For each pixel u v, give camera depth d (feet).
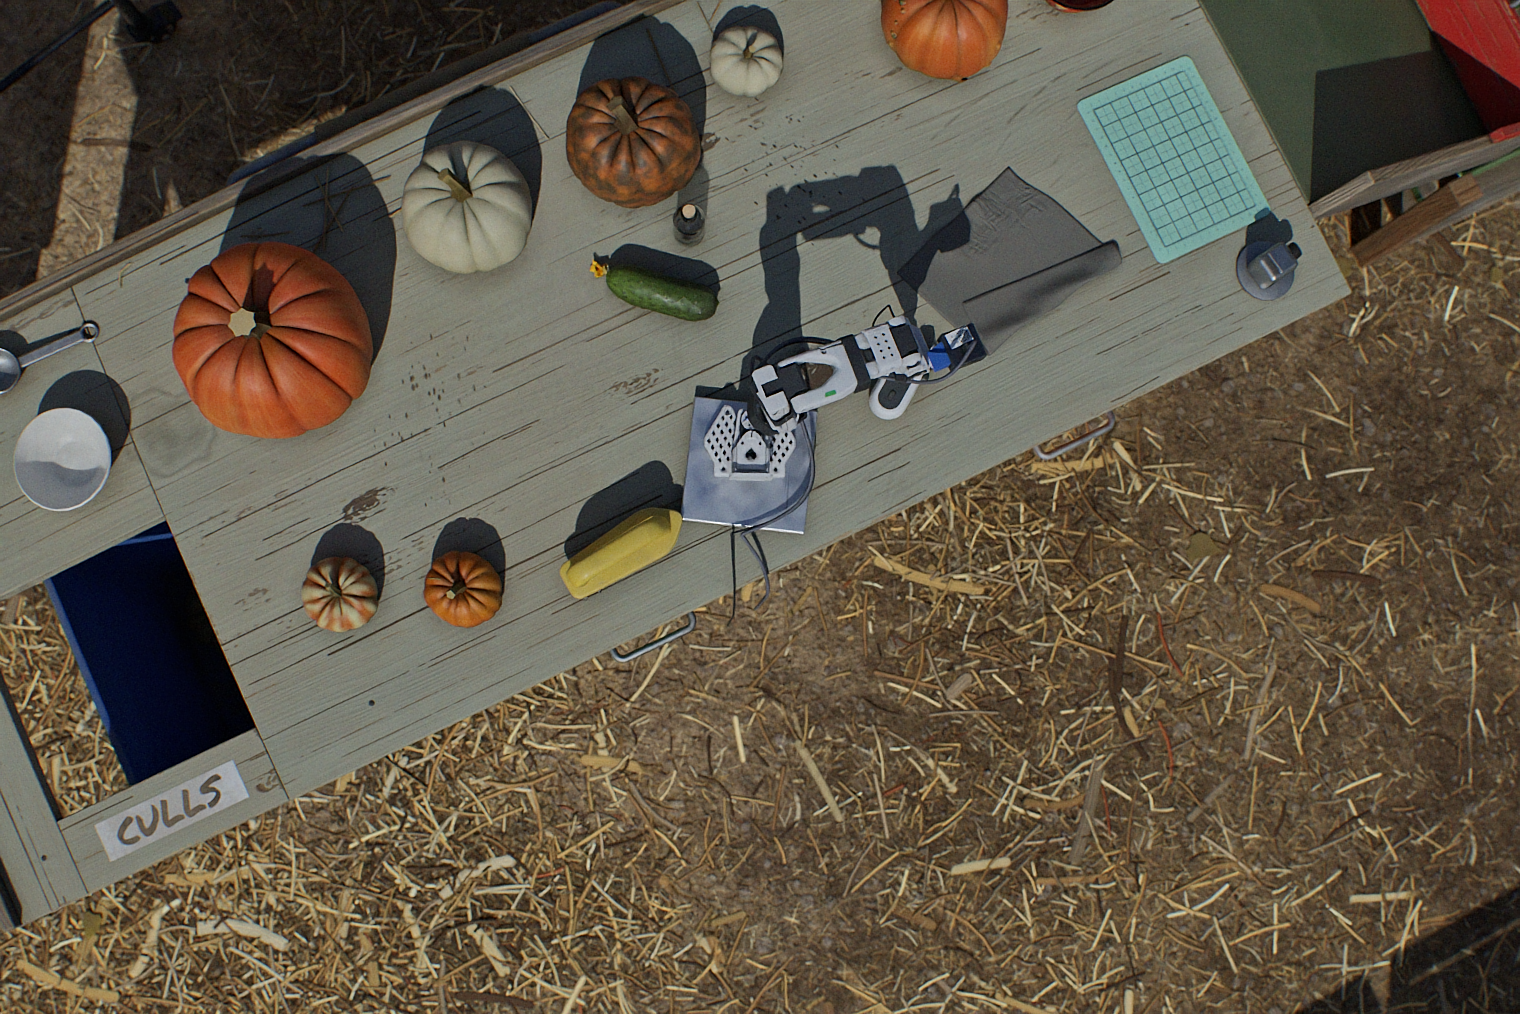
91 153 9.447
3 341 6.558
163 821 6.382
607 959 9.085
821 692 9.289
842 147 6.782
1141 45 6.887
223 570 6.498
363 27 9.592
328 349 6.019
